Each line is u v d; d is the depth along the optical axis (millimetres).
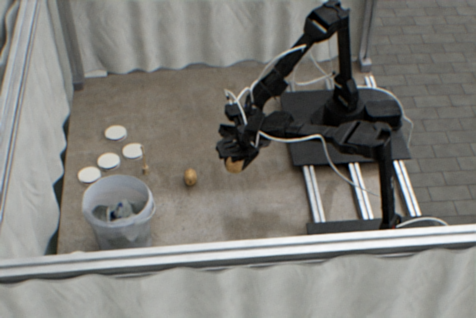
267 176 2236
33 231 1930
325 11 1966
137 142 2337
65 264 1253
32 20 1725
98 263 1243
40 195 1964
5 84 1560
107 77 2557
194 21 2460
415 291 1356
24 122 1808
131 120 2406
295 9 2438
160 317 1328
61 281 1220
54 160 2179
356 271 1291
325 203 2165
